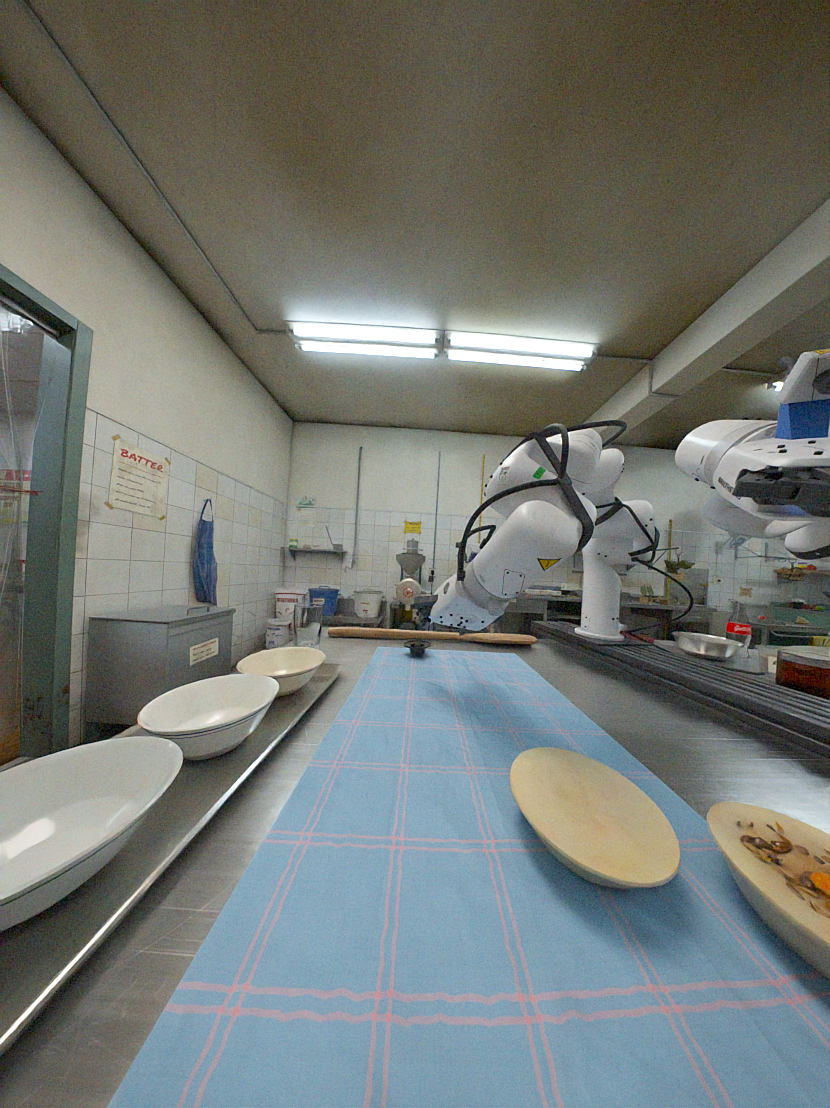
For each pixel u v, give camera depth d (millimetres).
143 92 869
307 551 3165
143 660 1270
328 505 3166
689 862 177
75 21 719
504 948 132
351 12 718
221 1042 98
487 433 3176
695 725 361
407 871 166
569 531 240
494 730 327
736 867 143
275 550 2953
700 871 171
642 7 670
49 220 1016
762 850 155
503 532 261
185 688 289
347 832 189
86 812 174
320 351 2079
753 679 453
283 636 2642
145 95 876
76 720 1250
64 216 1059
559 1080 94
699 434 313
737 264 1289
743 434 244
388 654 601
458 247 1338
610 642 659
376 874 163
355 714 346
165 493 1643
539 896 155
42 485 1141
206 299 1678
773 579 3264
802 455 174
